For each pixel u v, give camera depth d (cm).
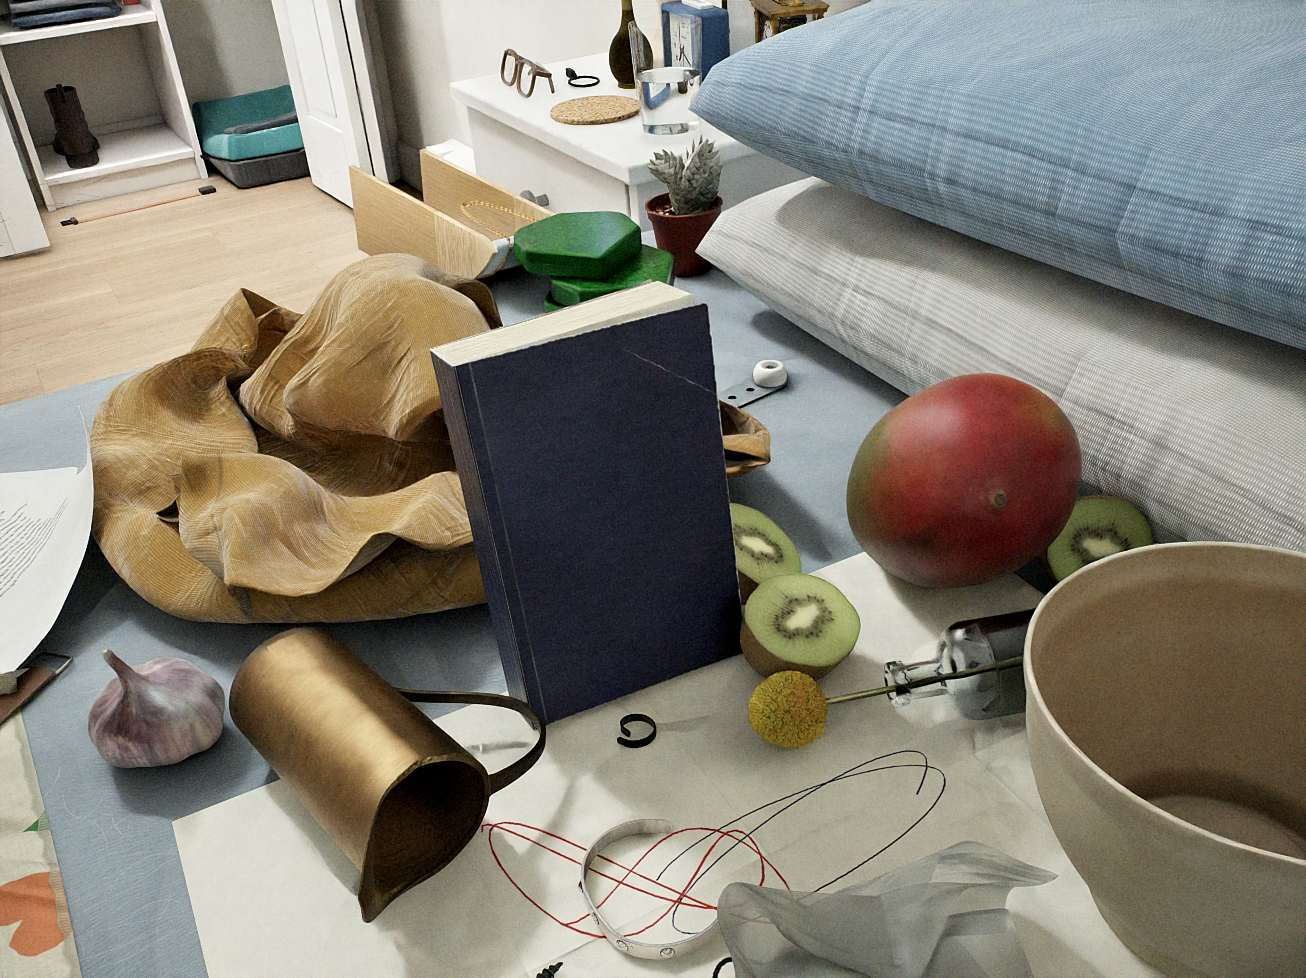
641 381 50.0
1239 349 57.6
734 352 87.0
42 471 77.0
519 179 140.4
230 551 56.0
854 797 50.3
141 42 329.2
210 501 60.8
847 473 72.0
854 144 70.0
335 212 288.1
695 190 96.5
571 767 52.8
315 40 266.9
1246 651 47.4
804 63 72.9
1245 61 57.1
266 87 351.0
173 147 316.8
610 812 50.4
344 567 56.9
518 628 52.1
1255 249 51.5
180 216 292.8
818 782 51.1
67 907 47.9
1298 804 46.5
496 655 59.7
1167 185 54.8
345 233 274.9
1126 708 48.1
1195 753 48.3
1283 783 46.9
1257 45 58.2
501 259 96.7
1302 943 35.1
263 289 248.8
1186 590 46.9
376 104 294.4
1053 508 53.8
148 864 49.7
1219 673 47.9
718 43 129.3
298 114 293.8
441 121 272.5
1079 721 47.1
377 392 68.2
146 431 75.1
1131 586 46.4
